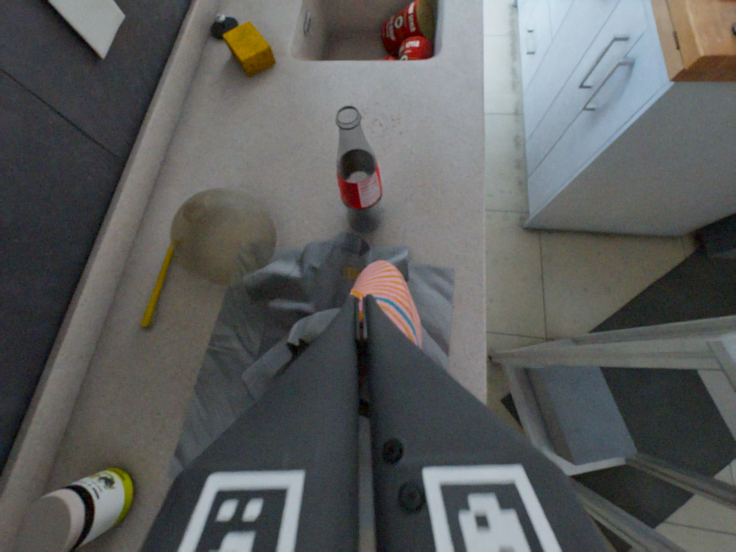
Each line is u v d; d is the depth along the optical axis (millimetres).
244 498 51
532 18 1468
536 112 1330
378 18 791
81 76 416
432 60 556
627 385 1141
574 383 941
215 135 555
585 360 637
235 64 607
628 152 861
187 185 527
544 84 1276
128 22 478
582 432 899
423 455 56
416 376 74
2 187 344
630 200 1077
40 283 389
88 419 422
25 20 351
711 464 1043
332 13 790
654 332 754
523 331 1240
